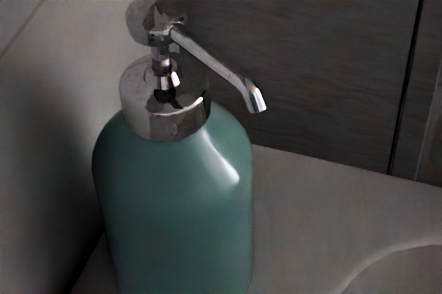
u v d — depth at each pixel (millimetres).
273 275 446
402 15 503
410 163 594
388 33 516
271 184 486
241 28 551
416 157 587
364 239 460
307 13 525
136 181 354
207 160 355
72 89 409
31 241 405
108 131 371
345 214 470
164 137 344
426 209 471
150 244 371
